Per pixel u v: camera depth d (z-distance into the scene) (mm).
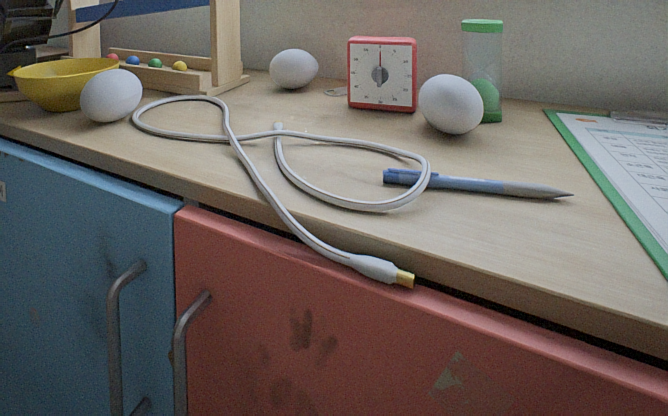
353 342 239
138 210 330
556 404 188
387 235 251
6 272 446
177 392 267
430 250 237
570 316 201
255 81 655
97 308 364
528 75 542
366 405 236
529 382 193
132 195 339
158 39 892
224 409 293
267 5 744
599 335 195
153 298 326
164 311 320
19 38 563
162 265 319
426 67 608
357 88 498
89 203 363
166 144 400
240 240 279
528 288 209
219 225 295
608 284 208
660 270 216
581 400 183
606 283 209
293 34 720
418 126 441
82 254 372
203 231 295
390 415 229
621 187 298
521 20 543
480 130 426
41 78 472
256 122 461
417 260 237
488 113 449
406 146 387
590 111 482
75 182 372
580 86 514
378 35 642
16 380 446
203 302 287
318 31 695
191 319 274
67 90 485
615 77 496
